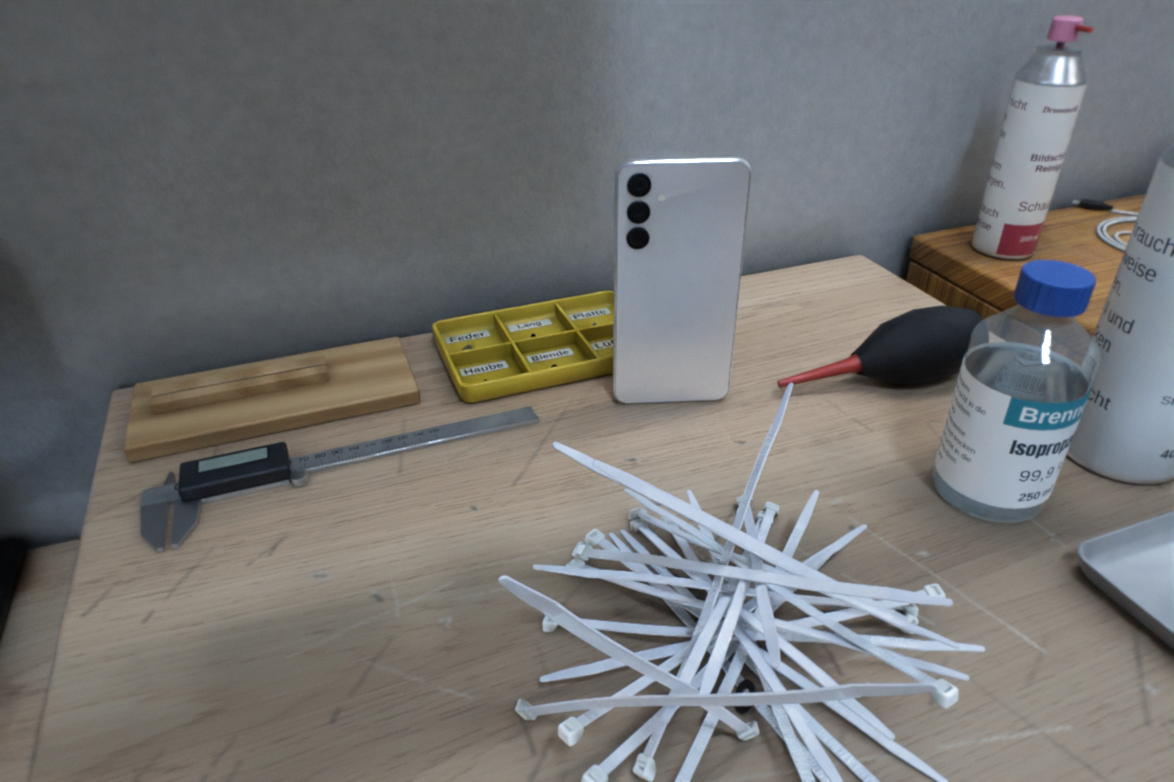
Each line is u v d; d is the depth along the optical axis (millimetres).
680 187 463
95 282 538
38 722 481
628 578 341
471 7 534
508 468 486
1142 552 418
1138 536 421
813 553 423
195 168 524
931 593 374
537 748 331
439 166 580
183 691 356
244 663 369
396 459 495
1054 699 348
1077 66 627
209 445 507
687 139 639
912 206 757
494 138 584
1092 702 346
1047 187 672
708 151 651
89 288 538
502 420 523
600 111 602
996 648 371
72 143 493
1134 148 823
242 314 584
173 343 577
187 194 530
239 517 452
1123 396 446
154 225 533
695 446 503
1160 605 388
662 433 515
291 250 573
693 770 316
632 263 487
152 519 447
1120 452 459
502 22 546
